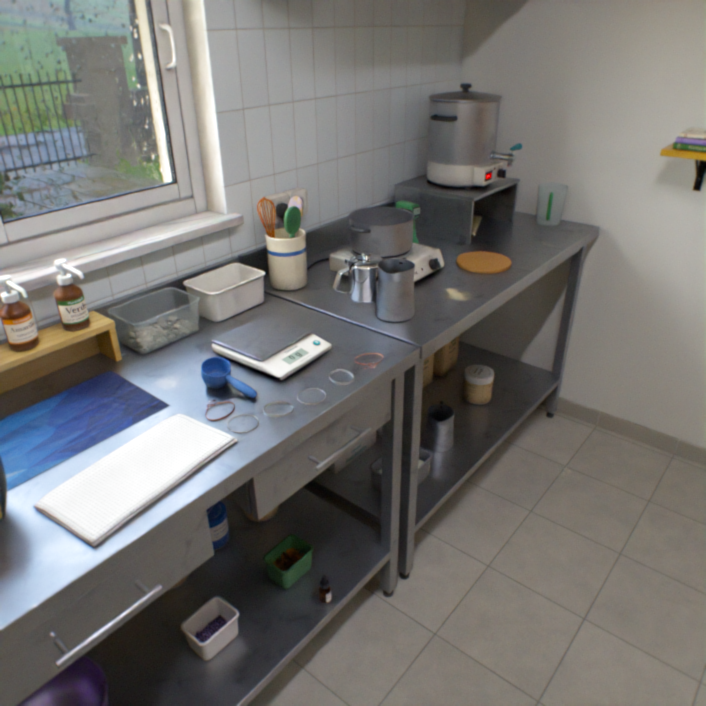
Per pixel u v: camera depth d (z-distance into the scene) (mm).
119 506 984
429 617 1830
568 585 1925
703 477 2367
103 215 1544
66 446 1143
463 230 2136
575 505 2244
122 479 1044
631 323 2414
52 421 1217
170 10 1509
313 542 1816
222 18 1537
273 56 1700
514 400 2479
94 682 1369
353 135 2068
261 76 1689
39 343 1295
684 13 1907
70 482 1041
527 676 1657
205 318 1637
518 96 2355
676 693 1604
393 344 1490
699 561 1999
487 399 2445
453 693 1619
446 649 1735
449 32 2319
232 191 1734
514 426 2333
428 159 2216
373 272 1665
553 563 2005
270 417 1221
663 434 2496
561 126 2294
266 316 1552
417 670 1679
